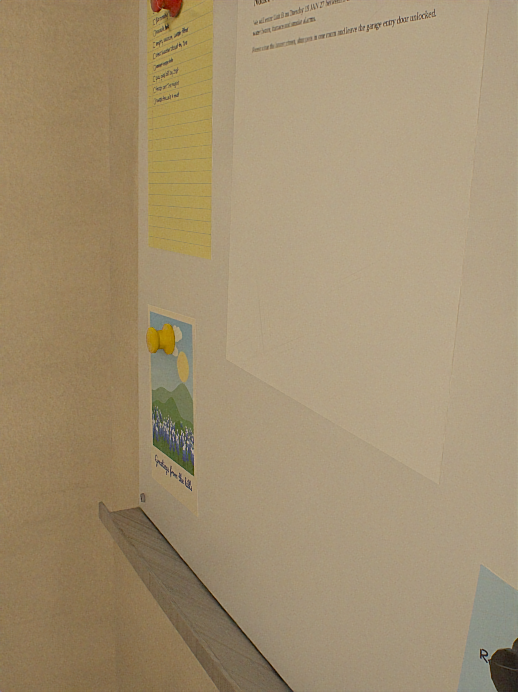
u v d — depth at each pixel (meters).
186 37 0.532
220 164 0.500
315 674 0.440
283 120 0.423
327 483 0.412
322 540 0.421
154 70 0.592
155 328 0.634
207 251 0.528
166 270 0.602
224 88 0.486
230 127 0.483
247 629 0.519
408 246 0.336
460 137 0.301
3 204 0.716
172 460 0.622
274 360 0.454
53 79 0.712
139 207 0.648
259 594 0.498
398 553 0.360
